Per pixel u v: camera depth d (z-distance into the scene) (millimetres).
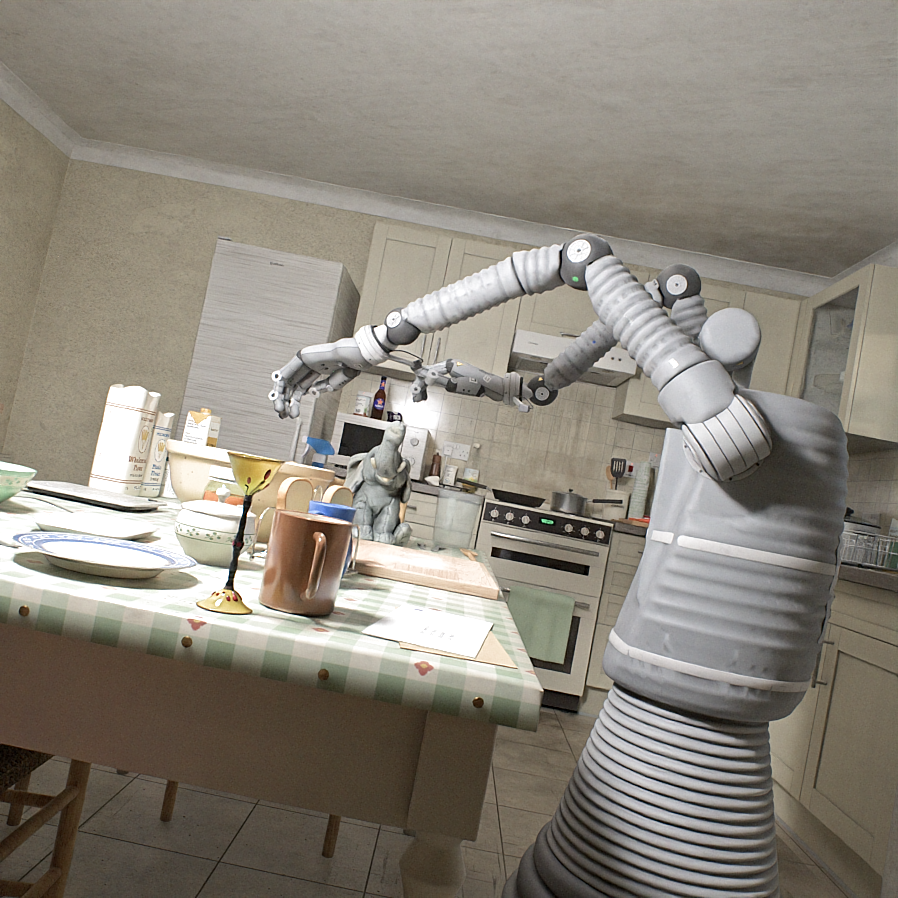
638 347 1436
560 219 4099
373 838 1996
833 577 1461
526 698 672
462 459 4218
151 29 2963
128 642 677
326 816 2070
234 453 754
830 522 1431
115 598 689
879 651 2191
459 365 2000
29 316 4271
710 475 1370
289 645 676
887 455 3441
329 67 3003
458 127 3292
